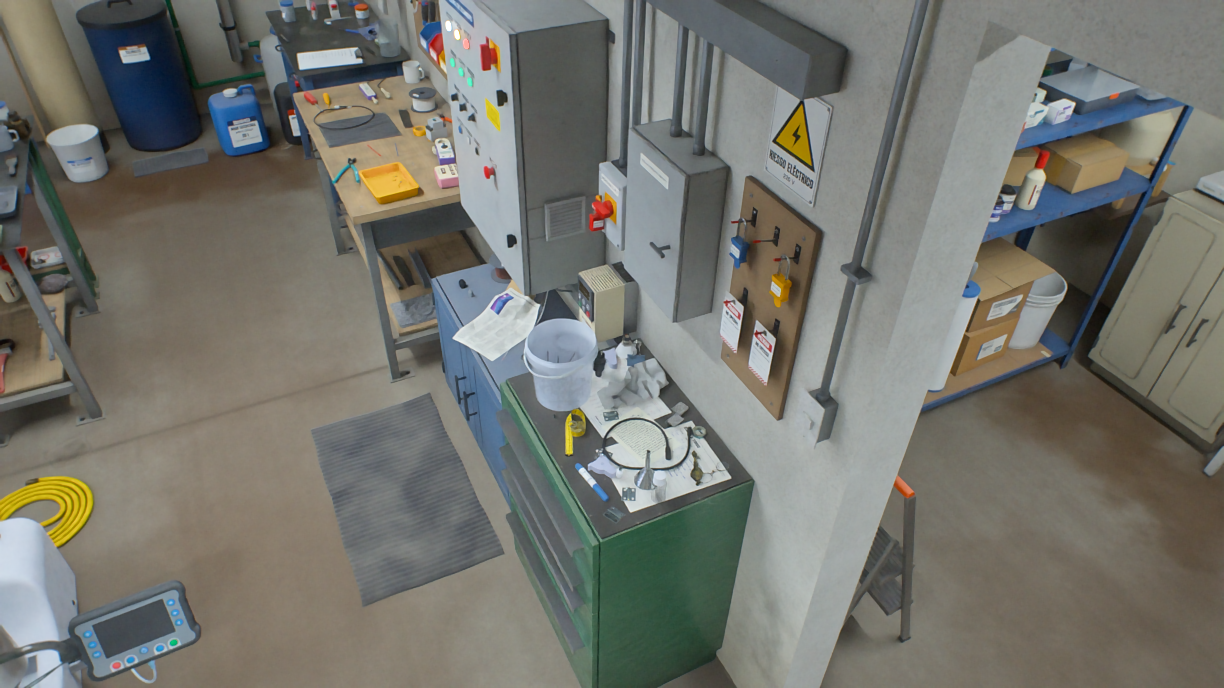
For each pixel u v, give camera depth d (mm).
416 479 3179
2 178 3186
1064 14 1009
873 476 1752
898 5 1240
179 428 3366
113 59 4770
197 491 3119
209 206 4687
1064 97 2805
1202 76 887
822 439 1706
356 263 4285
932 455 3333
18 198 3075
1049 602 2823
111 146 5218
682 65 1780
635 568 2063
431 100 3697
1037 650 2685
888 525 3061
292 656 2619
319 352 3743
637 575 2088
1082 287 4215
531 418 2221
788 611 2111
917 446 3370
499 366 2768
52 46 4668
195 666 2587
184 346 3756
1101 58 982
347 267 4256
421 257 3959
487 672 2592
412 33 4038
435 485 3158
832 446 1725
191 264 4249
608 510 1984
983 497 3171
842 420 1667
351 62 4068
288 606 2755
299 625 2702
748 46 1471
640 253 2054
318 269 4237
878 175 1336
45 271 3838
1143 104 2858
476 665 2609
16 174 3212
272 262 4277
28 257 3849
